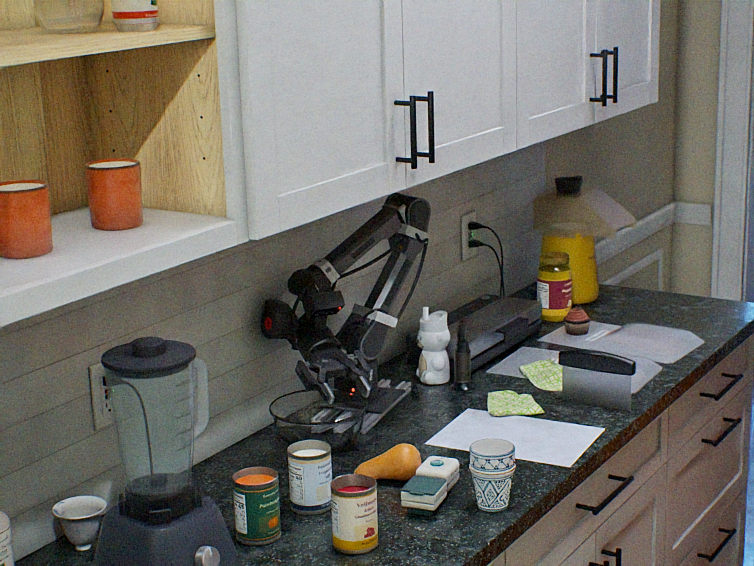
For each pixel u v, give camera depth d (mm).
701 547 3354
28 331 2155
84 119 2205
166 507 1981
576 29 3052
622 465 2832
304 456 2305
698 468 3284
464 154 2652
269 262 2688
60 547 2238
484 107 2718
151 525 1972
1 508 2150
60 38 1868
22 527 2194
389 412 2806
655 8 3427
